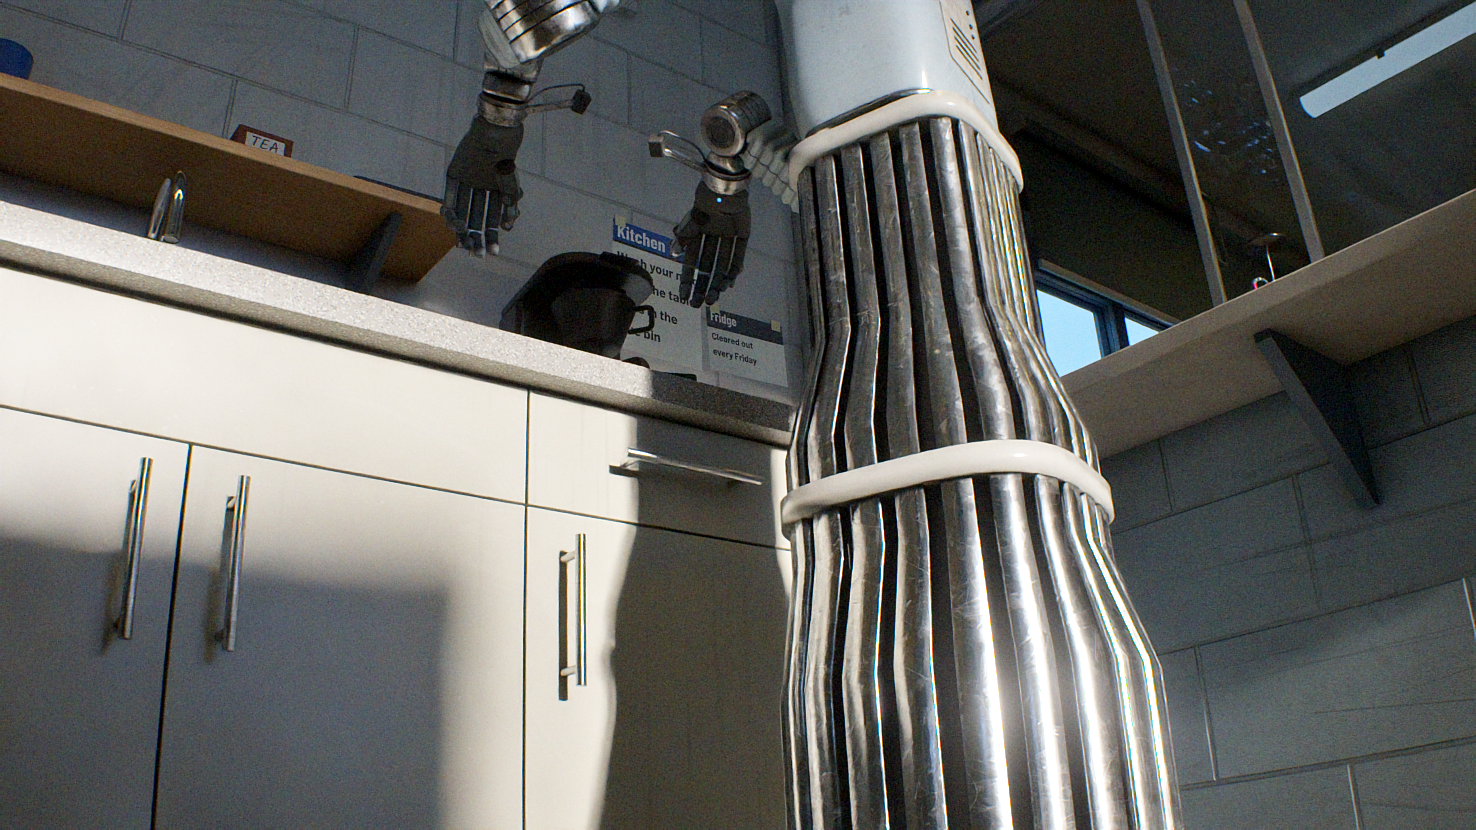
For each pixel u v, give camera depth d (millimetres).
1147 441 1791
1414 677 1392
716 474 1456
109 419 1075
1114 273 3398
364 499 1210
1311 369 1472
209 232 1809
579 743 1264
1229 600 1631
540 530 1326
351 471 1212
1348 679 1463
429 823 1133
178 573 1069
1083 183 3480
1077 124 3672
